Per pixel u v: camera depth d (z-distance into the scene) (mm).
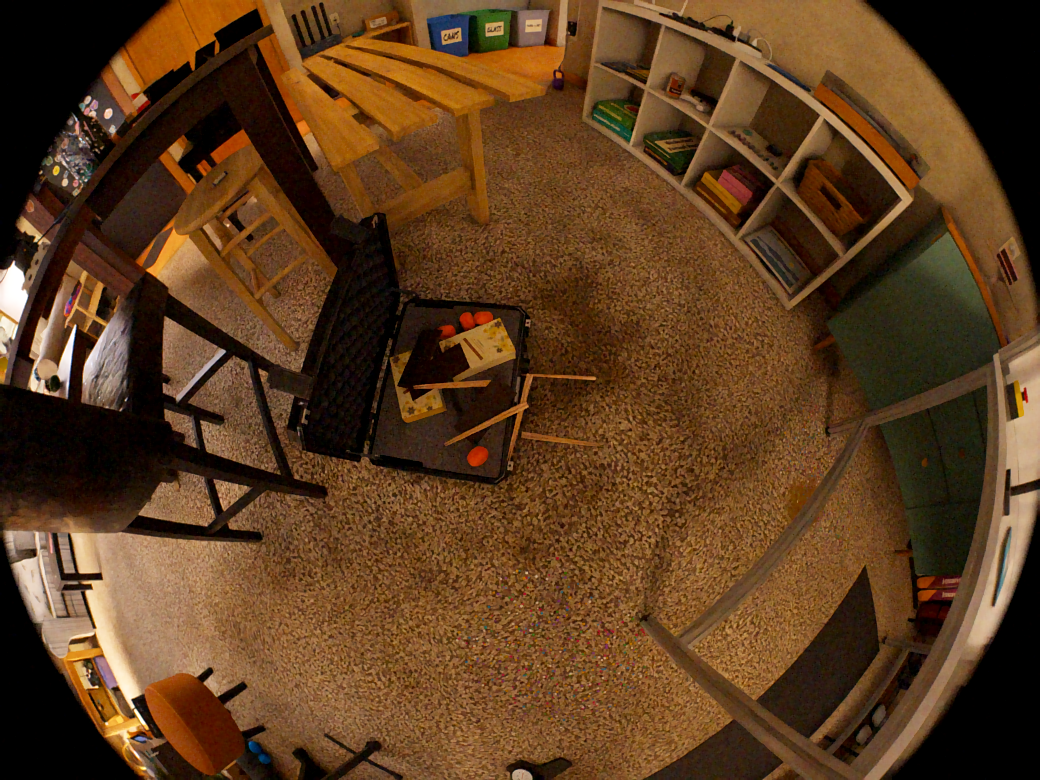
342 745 588
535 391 933
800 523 611
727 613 562
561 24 1598
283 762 506
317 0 729
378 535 823
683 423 908
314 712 629
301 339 984
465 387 843
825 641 655
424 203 887
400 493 856
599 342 974
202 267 1124
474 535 828
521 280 1032
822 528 797
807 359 972
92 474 174
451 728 652
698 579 783
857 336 712
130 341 303
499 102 1411
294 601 752
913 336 475
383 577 791
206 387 940
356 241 511
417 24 1219
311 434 508
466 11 1448
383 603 769
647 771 567
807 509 629
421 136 1304
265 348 978
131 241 1089
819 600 719
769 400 927
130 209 897
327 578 781
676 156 1071
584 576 797
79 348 382
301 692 651
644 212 1135
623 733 637
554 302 1010
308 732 593
